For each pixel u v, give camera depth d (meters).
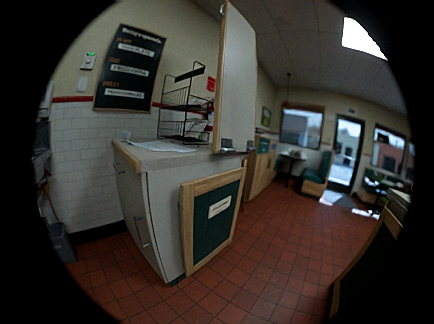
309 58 1.598
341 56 1.095
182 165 0.514
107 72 0.569
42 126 0.239
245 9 0.892
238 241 1.171
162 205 0.469
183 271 0.658
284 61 2.005
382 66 0.568
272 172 2.690
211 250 0.798
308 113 2.971
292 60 1.875
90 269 0.396
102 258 0.559
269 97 3.127
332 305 0.267
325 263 0.768
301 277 0.688
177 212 0.541
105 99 0.640
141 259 0.737
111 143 0.765
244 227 1.403
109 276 0.450
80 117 0.521
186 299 0.517
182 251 0.616
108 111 0.698
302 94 3.007
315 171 2.760
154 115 1.037
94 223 0.693
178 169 0.502
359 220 1.342
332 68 1.549
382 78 0.787
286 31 1.141
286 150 3.524
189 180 0.563
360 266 0.305
